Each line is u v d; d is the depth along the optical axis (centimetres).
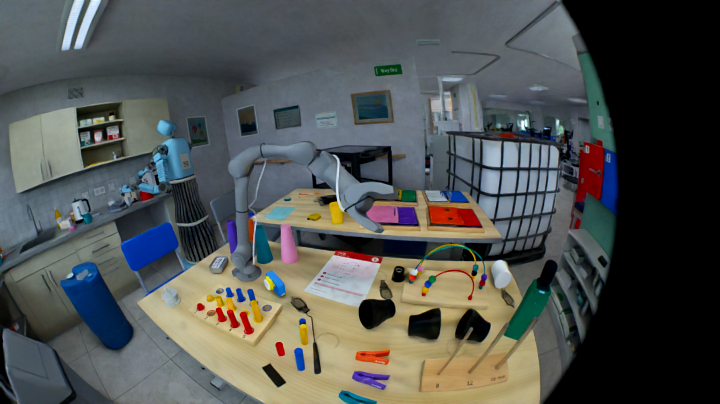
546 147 68.9
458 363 24.3
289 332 52.2
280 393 33.1
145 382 77.6
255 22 165.6
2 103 60.5
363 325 48.3
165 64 215.3
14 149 77.5
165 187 149.6
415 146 213.2
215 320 56.1
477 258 126.3
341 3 135.6
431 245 183.5
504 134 114.2
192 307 62.1
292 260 87.2
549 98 208.0
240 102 325.7
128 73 199.1
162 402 66.0
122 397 59.7
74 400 19.3
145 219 240.5
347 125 251.3
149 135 212.8
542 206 77.7
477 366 20.1
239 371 40.1
